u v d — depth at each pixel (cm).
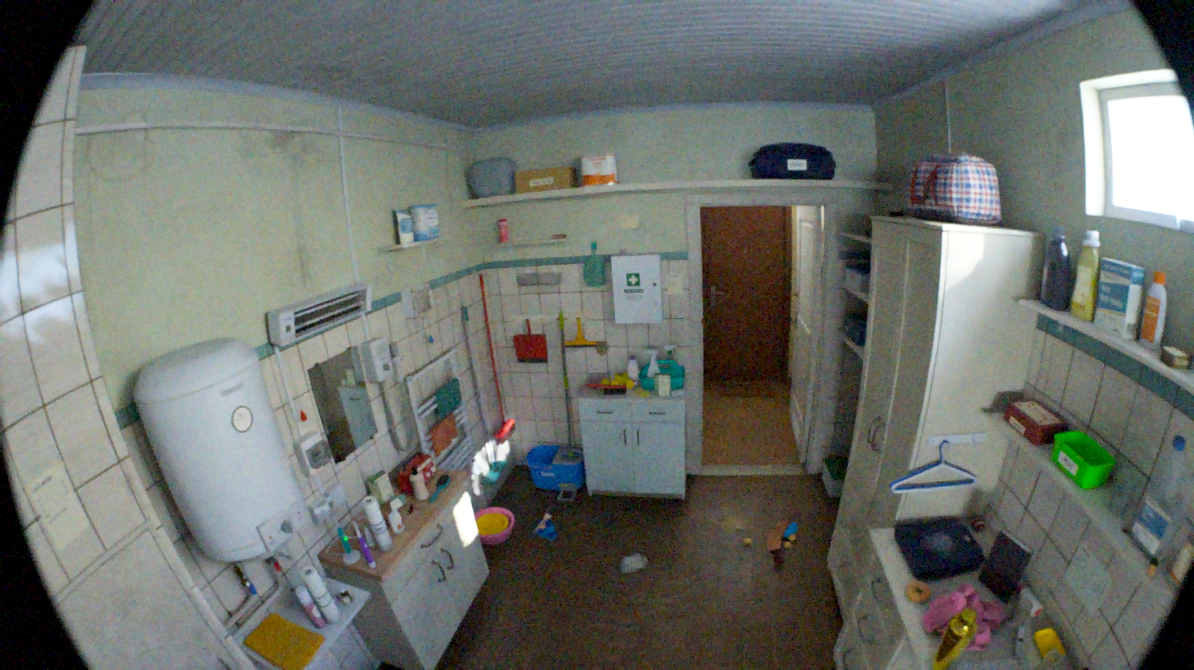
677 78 208.0
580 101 249.5
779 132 265.4
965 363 125.1
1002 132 121.9
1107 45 54.4
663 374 295.9
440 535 198.4
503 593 237.8
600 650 197.6
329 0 82.8
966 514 140.3
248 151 125.2
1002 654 80.5
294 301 155.6
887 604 123.4
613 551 271.5
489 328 322.1
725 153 276.5
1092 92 72.2
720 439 399.0
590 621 216.9
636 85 220.0
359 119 184.6
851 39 136.6
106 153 68.2
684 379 323.9
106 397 61.9
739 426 418.9
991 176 117.2
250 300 133.5
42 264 42.2
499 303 336.9
